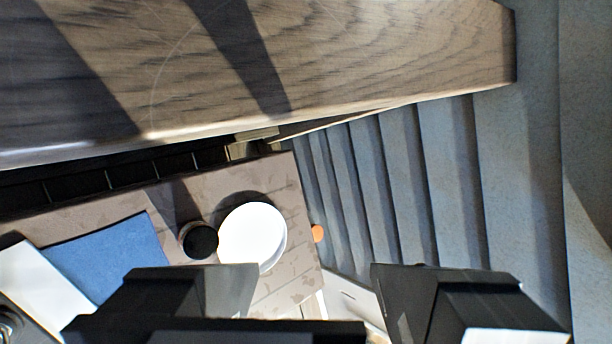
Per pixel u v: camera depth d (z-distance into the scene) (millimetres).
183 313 71
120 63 101
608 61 379
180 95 115
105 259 410
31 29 87
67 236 384
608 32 372
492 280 73
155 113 109
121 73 101
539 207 491
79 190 784
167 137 115
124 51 102
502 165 514
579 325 494
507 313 65
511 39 425
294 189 642
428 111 602
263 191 588
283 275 622
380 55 206
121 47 102
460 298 70
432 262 725
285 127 980
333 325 59
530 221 507
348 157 880
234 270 115
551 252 498
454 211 624
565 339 61
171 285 77
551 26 415
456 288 73
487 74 360
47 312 367
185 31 116
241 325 59
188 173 497
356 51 188
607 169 408
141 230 439
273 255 596
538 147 466
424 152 639
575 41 395
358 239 963
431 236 703
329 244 1148
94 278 403
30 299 357
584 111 408
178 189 477
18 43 86
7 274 344
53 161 110
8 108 84
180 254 479
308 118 188
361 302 1104
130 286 77
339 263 1116
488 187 544
